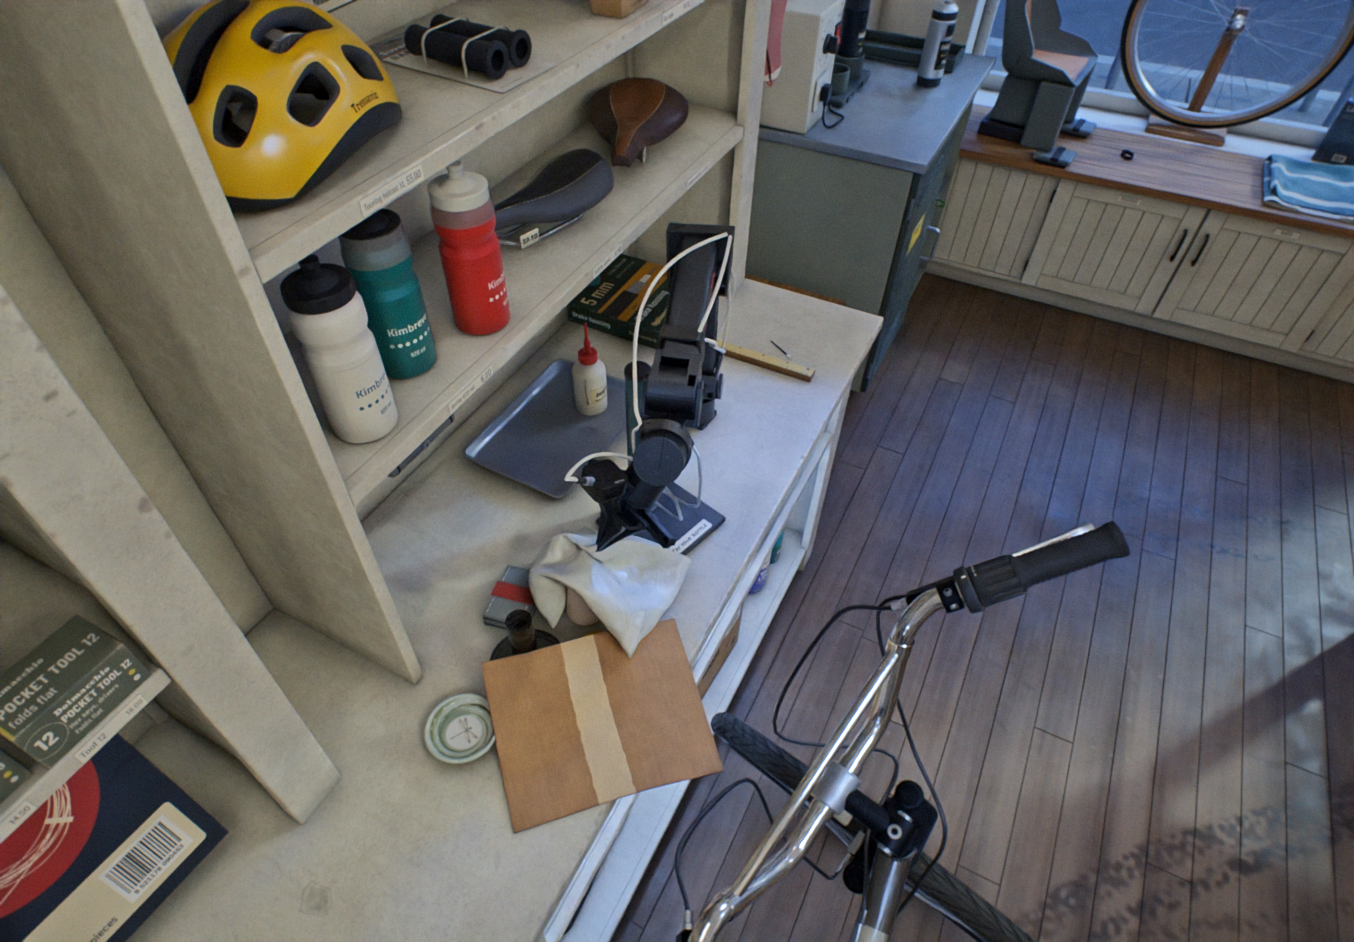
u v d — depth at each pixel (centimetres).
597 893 156.6
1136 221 273.9
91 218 67.0
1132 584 220.0
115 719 66.4
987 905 105.6
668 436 94.7
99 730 65.4
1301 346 275.8
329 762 96.3
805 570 223.3
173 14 76.8
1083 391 276.4
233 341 69.2
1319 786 181.2
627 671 107.6
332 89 69.8
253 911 89.5
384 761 101.5
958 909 104.7
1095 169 272.4
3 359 49.1
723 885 166.9
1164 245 274.6
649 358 158.3
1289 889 166.3
